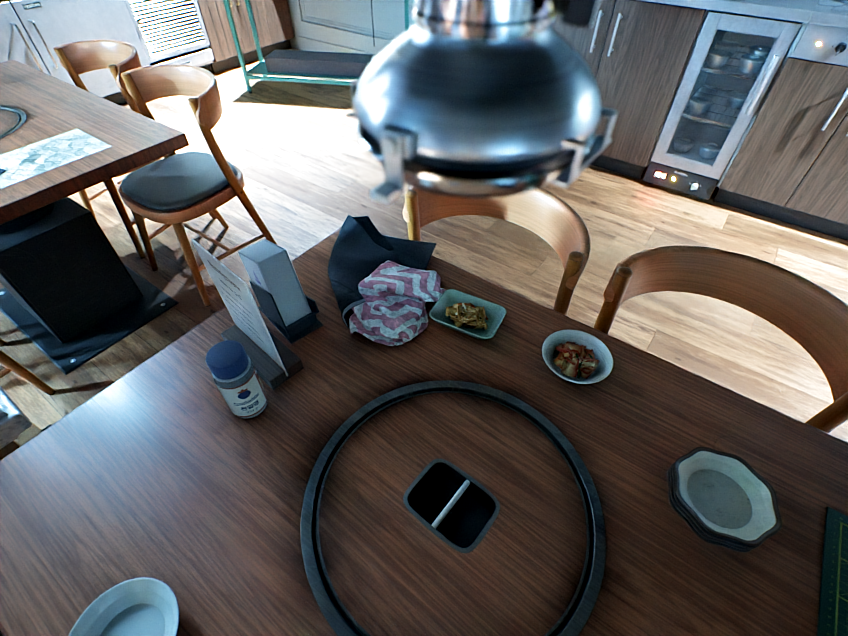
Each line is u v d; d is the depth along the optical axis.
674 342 1.764
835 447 0.653
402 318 0.792
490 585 0.532
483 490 0.611
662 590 0.527
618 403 0.706
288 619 0.508
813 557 0.551
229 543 0.564
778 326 0.895
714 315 1.865
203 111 1.519
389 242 0.991
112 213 2.403
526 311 0.847
